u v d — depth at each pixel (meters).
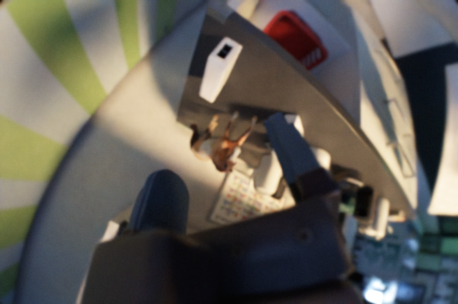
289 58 0.213
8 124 0.168
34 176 0.289
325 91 0.236
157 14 0.439
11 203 0.220
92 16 0.232
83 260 0.385
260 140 0.441
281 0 0.390
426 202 1.601
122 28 0.343
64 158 0.415
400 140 0.415
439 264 1.943
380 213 0.387
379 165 0.297
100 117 0.481
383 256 1.734
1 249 0.184
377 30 0.612
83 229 0.406
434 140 0.893
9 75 0.133
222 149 0.320
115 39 0.348
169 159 0.555
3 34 0.087
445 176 0.182
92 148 0.458
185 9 0.618
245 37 0.199
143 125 0.536
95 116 0.474
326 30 0.411
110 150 0.481
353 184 0.362
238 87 0.294
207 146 0.351
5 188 0.195
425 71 0.600
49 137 0.301
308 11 0.386
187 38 0.661
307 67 0.478
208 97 0.265
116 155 0.487
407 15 0.444
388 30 0.568
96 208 0.435
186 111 0.472
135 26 0.386
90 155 0.452
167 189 0.108
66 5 0.162
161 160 0.543
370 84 0.363
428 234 2.428
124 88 0.526
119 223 0.259
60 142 0.352
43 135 0.277
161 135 0.557
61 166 0.407
